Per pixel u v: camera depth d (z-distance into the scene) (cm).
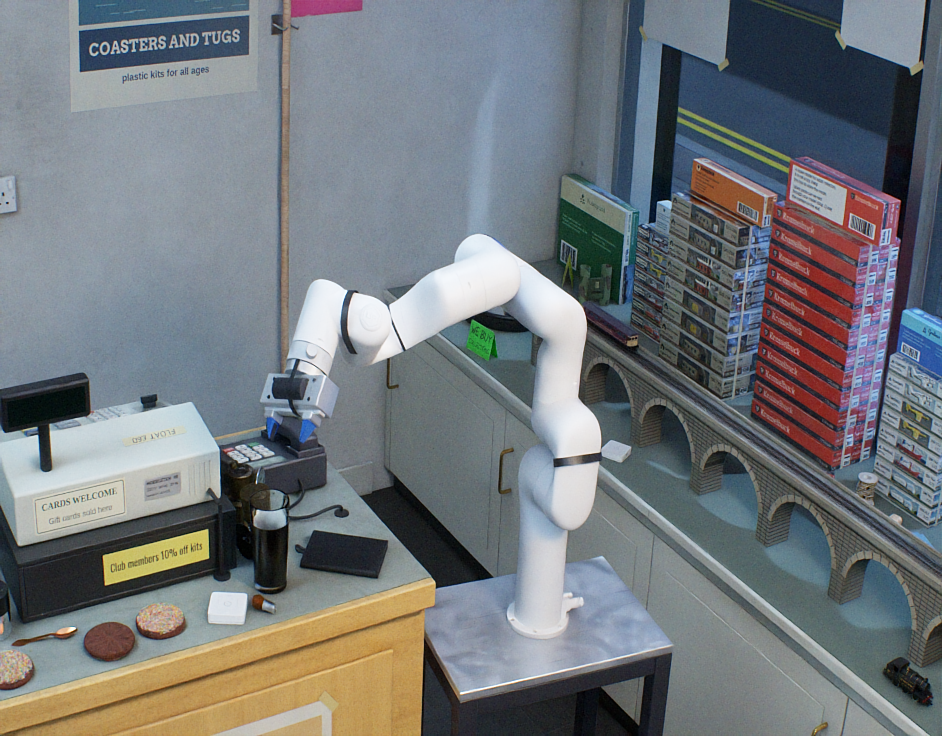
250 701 236.7
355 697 249.3
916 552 289.0
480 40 444.6
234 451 273.8
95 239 393.7
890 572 319.5
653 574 345.3
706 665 330.2
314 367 226.2
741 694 319.6
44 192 380.8
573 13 461.0
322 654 243.2
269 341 435.9
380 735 255.4
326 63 417.4
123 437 240.3
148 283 407.2
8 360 389.6
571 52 465.4
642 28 449.7
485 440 410.2
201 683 230.9
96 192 389.5
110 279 400.0
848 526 301.4
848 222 350.4
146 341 412.4
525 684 256.4
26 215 379.8
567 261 469.1
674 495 346.4
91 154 385.3
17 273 383.4
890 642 294.4
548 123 469.2
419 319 240.2
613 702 376.1
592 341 378.8
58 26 368.5
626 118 463.6
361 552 251.5
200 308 419.2
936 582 278.9
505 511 406.0
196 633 228.6
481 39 444.7
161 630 226.4
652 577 345.8
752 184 384.9
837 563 305.9
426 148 446.0
